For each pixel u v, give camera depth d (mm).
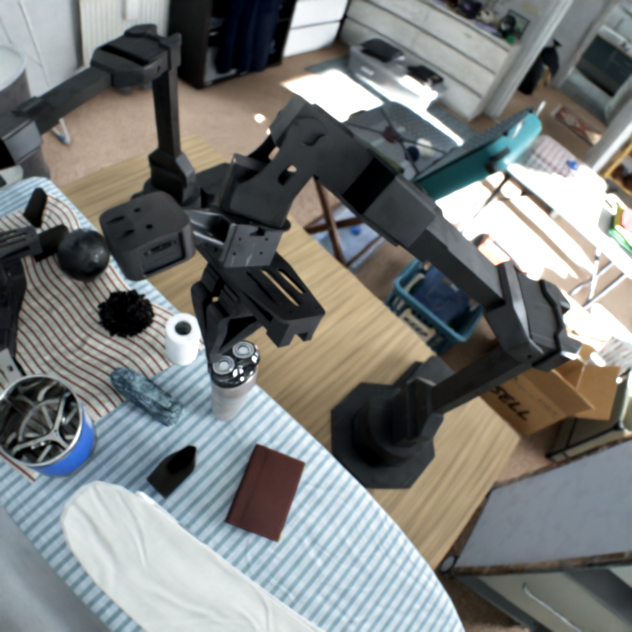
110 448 487
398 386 828
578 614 898
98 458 476
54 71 1952
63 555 404
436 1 2742
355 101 2821
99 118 2070
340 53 3249
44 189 665
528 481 1259
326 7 2779
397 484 719
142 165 978
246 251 290
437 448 787
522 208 2671
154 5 2042
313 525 504
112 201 895
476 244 1985
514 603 1092
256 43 2324
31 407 459
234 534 474
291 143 244
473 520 1446
